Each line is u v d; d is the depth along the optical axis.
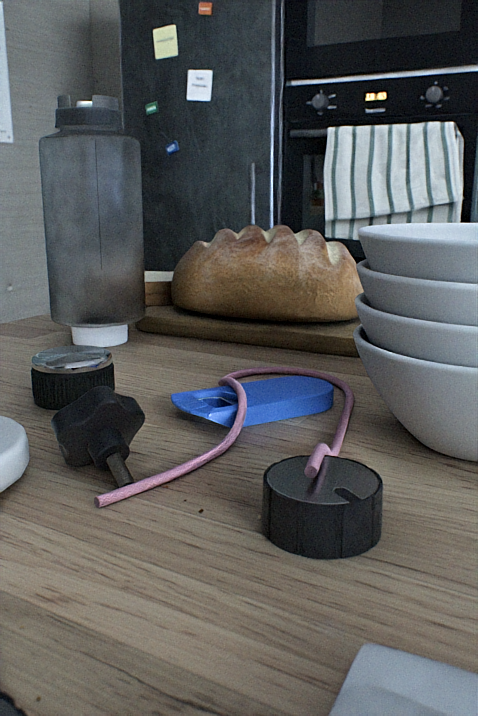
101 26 3.051
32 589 0.246
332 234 2.027
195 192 2.220
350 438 0.391
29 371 0.530
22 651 0.213
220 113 2.111
